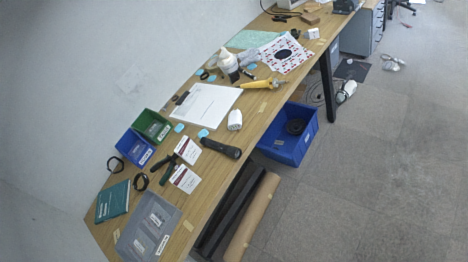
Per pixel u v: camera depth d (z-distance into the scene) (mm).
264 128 781
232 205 1340
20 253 210
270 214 1357
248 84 854
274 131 1616
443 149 1482
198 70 993
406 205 1307
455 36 2215
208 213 625
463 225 1195
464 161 1416
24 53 300
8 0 195
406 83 1850
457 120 1601
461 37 2201
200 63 1018
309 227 1295
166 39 797
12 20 229
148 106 828
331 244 1230
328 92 1411
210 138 760
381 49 2137
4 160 297
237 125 754
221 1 976
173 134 793
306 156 1557
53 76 418
